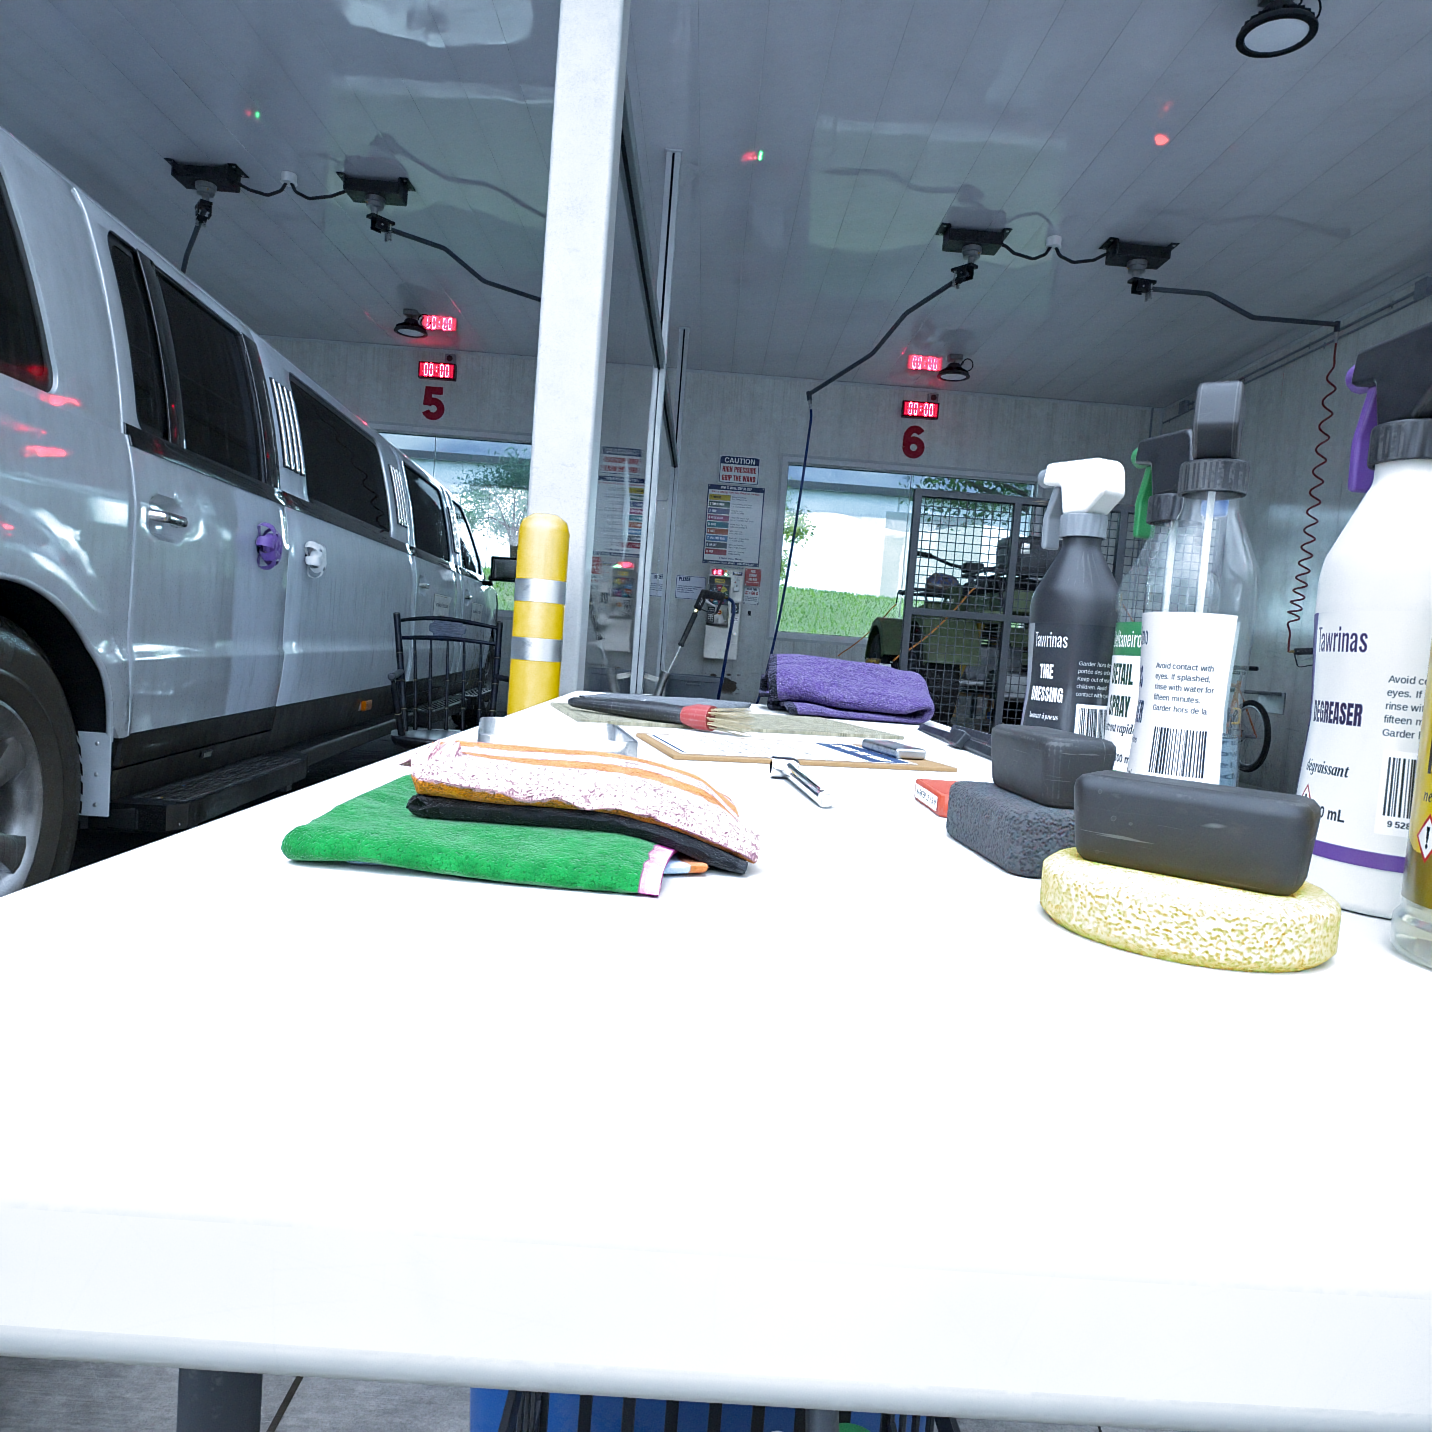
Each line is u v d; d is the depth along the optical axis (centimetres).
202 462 265.4
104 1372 106.4
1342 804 42.3
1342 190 543.7
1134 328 785.0
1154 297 718.0
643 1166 17.6
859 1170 17.9
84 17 470.8
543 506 239.2
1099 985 29.5
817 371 973.4
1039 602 74.5
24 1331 16.9
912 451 1007.2
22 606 197.1
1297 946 31.9
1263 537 808.3
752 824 52.2
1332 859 42.5
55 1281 16.8
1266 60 435.9
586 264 235.7
